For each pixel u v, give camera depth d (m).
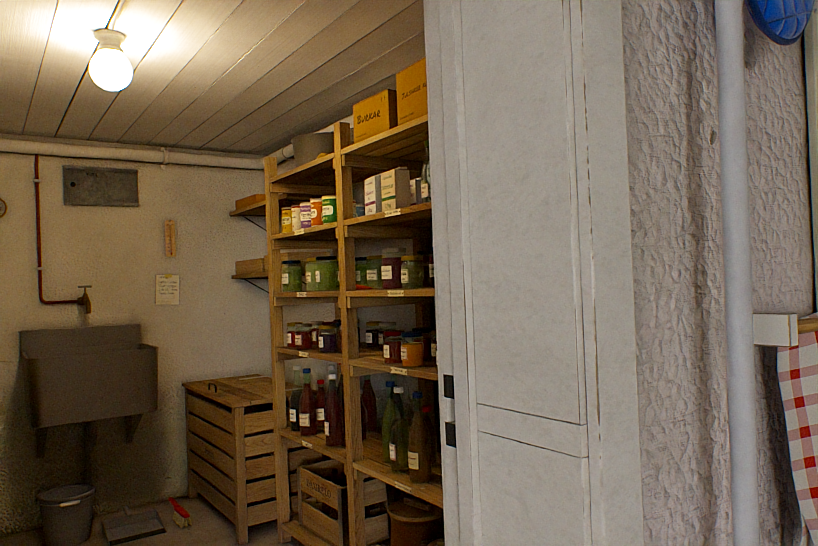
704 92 0.691
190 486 3.417
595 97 0.556
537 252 0.591
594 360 0.548
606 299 0.556
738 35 0.587
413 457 1.957
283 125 3.100
